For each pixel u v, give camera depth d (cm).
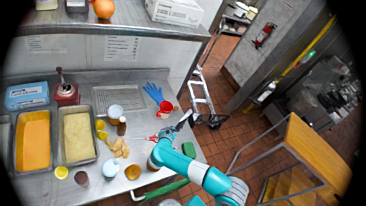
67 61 89.1
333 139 359.1
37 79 85.9
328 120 239.2
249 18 486.3
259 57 265.8
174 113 114.9
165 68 127.1
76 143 75.4
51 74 87.9
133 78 118.4
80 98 95.6
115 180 76.8
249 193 196.6
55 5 50.3
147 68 119.8
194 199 85.0
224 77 339.1
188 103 255.8
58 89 80.3
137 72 115.2
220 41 448.5
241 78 305.3
